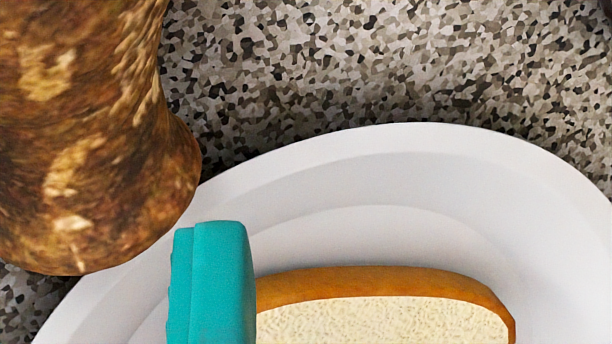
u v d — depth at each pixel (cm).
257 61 43.6
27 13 31.5
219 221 24.4
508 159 46.6
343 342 47.8
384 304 47.7
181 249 23.8
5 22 31.6
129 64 34.7
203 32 42.5
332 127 45.7
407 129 44.6
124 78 35.0
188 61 42.8
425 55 45.7
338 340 47.7
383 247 48.6
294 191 45.0
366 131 44.1
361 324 47.7
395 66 45.5
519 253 50.4
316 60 44.3
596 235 49.6
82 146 35.7
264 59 43.7
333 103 45.3
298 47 43.9
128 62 34.5
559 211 48.7
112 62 34.0
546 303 52.0
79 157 36.0
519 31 46.5
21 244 37.9
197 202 43.2
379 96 45.8
